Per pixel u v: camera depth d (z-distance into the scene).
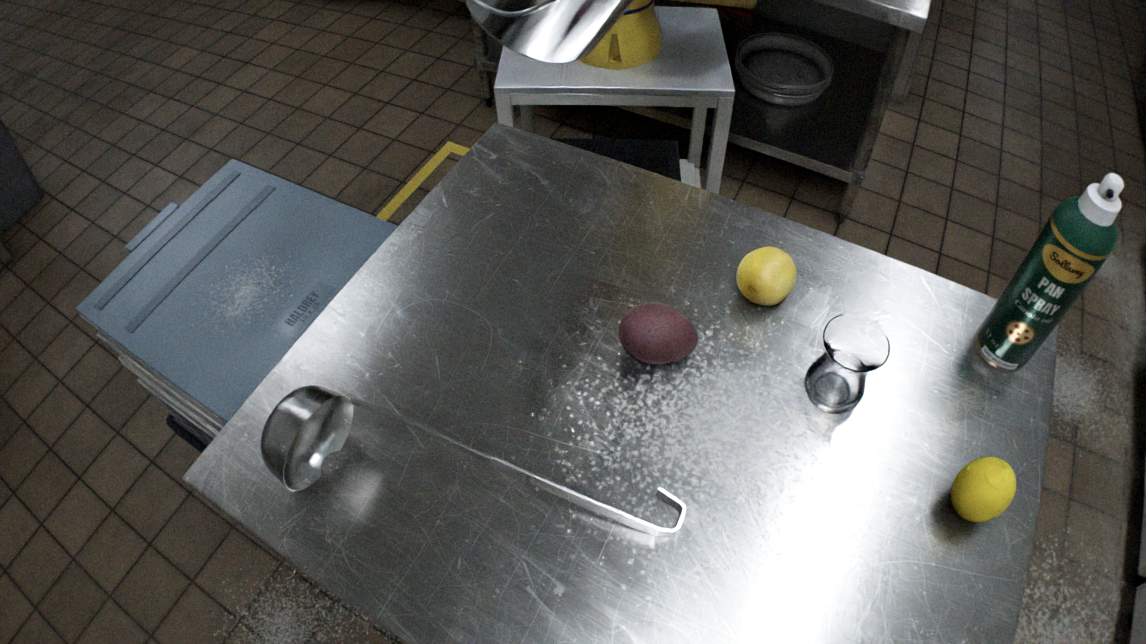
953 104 2.322
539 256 0.786
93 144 2.436
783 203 2.024
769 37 2.118
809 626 0.519
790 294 0.735
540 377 0.687
